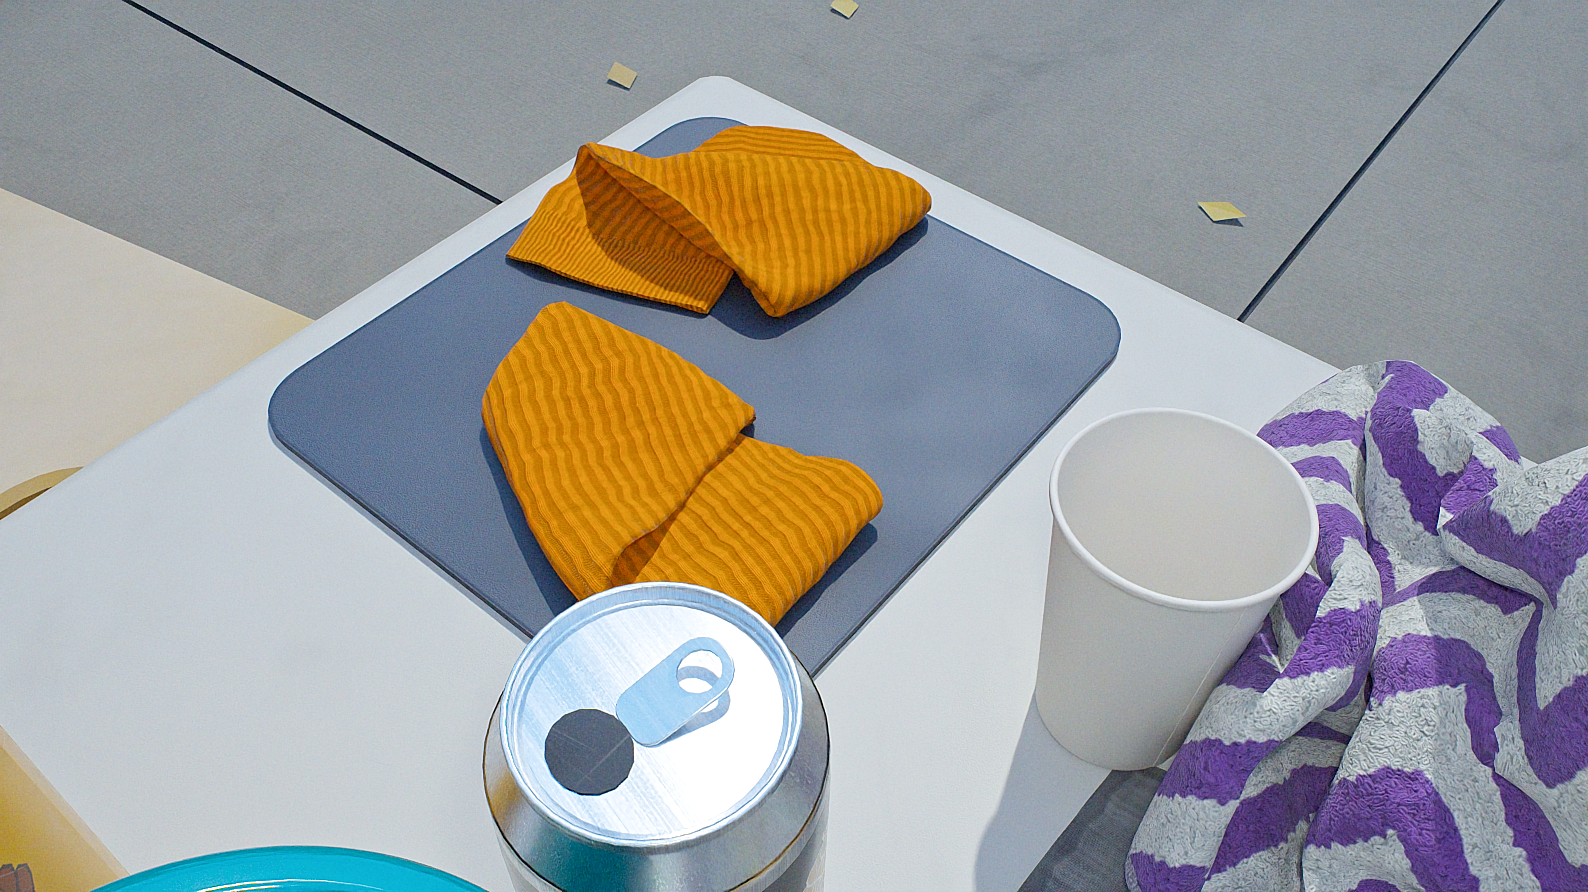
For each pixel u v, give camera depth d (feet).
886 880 1.241
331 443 1.587
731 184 1.828
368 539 1.506
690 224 1.738
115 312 4.288
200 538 1.505
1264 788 1.247
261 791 1.295
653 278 1.772
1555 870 1.058
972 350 1.707
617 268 1.787
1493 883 1.076
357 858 0.666
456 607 1.444
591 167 1.930
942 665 1.400
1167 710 1.213
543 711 0.785
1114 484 1.266
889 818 1.283
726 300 1.767
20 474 3.707
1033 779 1.312
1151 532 1.311
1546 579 1.006
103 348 4.136
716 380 1.626
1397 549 1.282
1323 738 1.274
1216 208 5.861
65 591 1.453
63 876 0.916
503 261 1.816
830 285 1.751
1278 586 1.071
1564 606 0.989
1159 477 1.263
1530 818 1.078
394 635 1.419
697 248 1.809
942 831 1.274
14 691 1.368
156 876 0.631
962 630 1.431
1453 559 1.234
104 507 1.534
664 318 1.742
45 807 0.907
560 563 1.406
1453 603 1.169
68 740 1.331
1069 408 1.656
